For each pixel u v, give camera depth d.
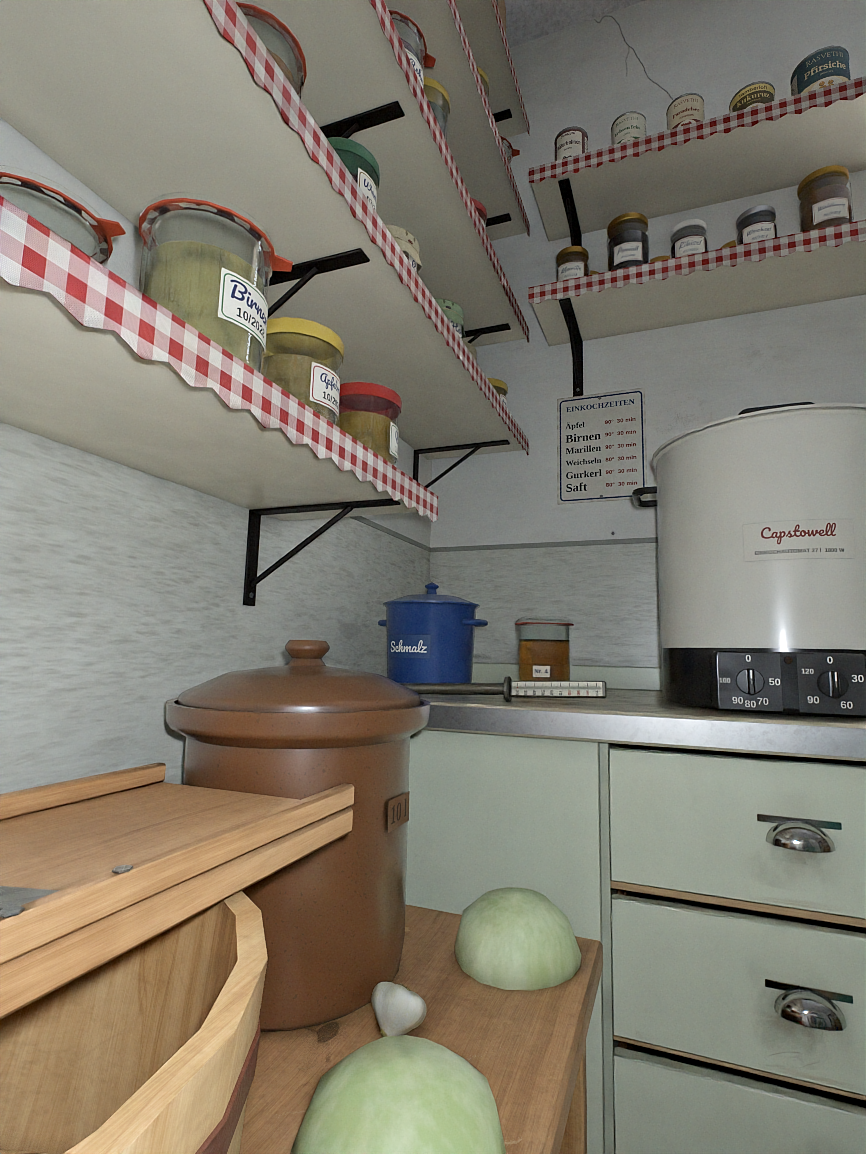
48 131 0.564
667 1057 0.973
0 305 0.356
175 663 0.727
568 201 1.353
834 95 1.096
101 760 0.630
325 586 1.046
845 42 1.314
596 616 1.338
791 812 0.703
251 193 0.636
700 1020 0.708
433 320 0.849
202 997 0.330
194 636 0.757
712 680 0.768
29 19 0.464
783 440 0.798
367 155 0.722
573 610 1.358
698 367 1.333
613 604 1.328
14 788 0.546
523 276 1.518
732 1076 0.701
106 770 0.635
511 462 1.462
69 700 0.598
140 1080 0.354
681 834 0.742
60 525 0.595
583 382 1.424
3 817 0.400
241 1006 0.235
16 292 0.343
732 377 1.304
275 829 0.369
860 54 1.300
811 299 1.251
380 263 0.745
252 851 0.353
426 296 0.826
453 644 1.051
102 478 0.641
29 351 0.411
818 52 1.154
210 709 0.542
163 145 0.577
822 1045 0.664
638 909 0.747
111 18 0.462
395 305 0.835
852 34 1.311
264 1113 0.428
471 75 1.086
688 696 0.859
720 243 1.352
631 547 1.331
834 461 0.778
